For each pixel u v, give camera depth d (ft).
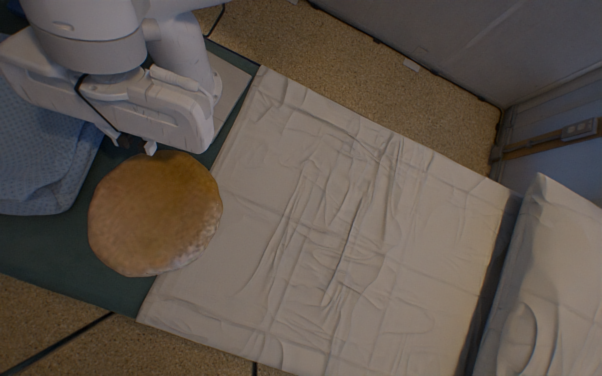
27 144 1.533
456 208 2.170
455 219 2.153
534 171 4.435
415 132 5.067
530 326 1.745
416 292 1.986
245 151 1.869
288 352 1.724
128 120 0.873
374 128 2.115
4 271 1.507
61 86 0.802
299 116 1.995
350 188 1.997
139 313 1.576
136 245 1.354
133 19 0.655
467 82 5.354
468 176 2.228
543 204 2.019
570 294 1.765
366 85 4.990
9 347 3.298
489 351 1.829
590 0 3.331
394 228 2.025
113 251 1.328
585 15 3.530
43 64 0.706
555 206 1.979
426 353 1.931
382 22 4.836
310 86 4.738
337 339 1.811
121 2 0.599
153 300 1.603
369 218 1.993
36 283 1.541
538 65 4.466
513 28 4.072
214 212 1.487
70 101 0.839
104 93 0.748
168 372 3.630
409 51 5.194
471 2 3.961
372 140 2.097
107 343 3.532
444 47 4.821
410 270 2.002
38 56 0.715
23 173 1.432
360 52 5.072
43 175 1.445
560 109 4.451
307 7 4.970
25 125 1.546
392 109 5.033
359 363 1.817
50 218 1.569
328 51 4.924
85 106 0.848
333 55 4.934
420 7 4.319
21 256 1.511
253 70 1.981
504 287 1.968
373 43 5.167
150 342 3.638
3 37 1.528
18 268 1.502
